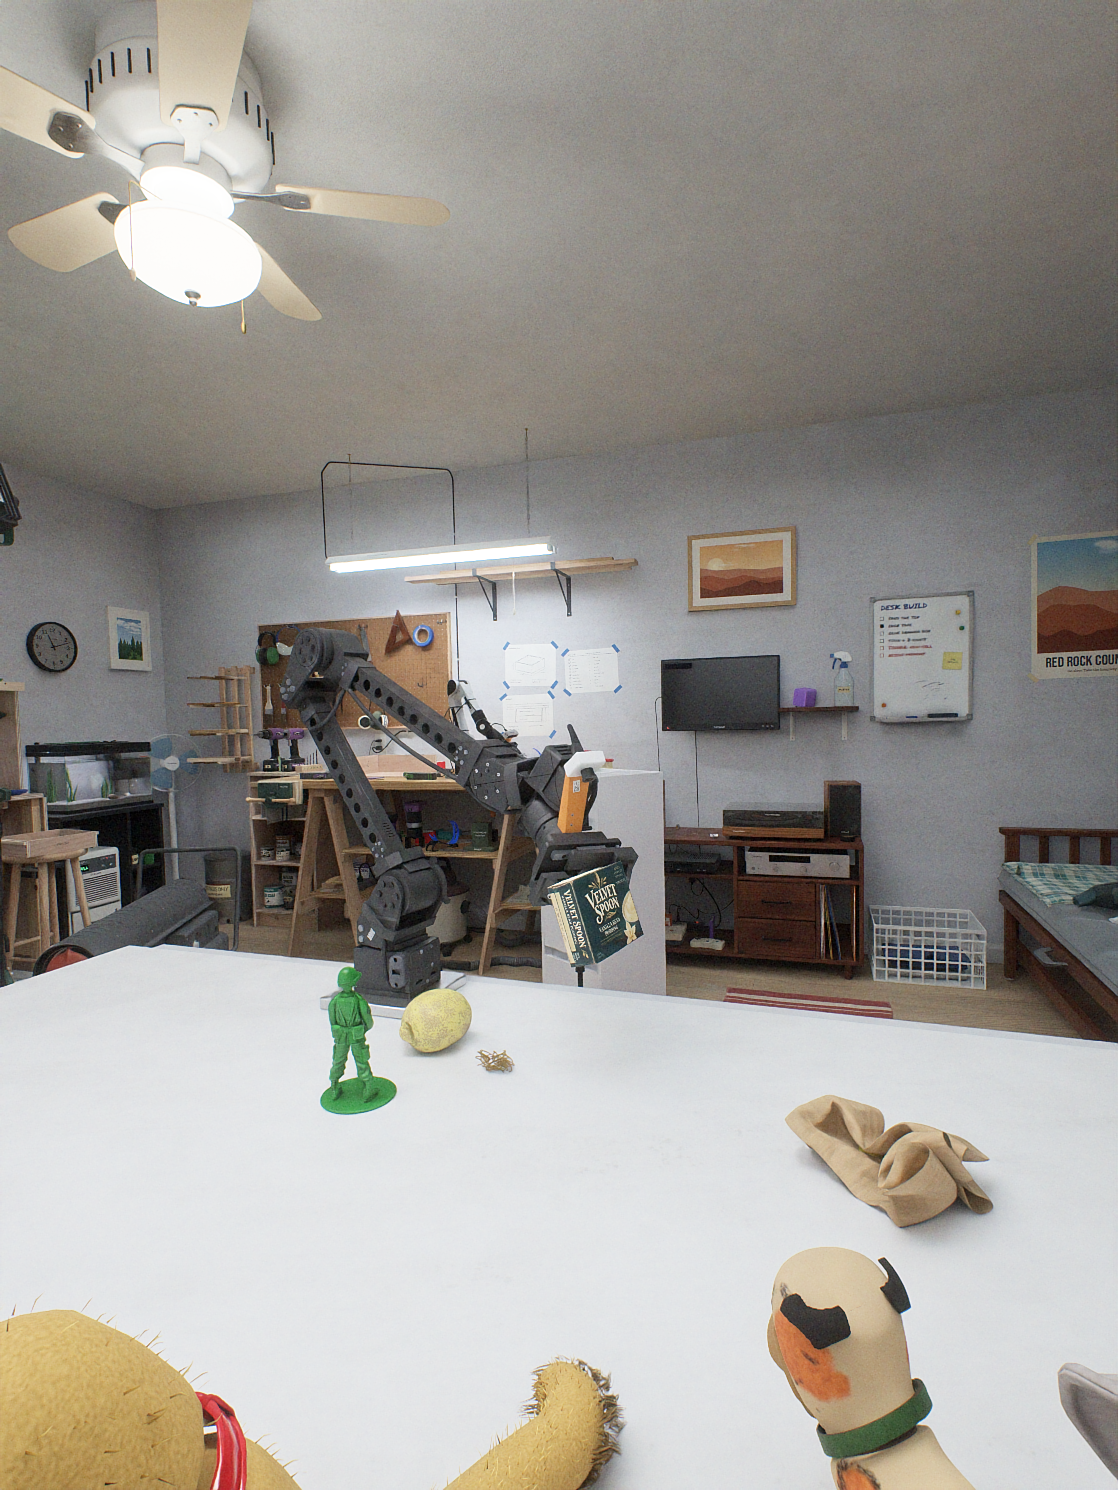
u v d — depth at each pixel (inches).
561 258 86.66
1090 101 65.95
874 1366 13.60
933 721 135.17
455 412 129.41
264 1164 28.48
